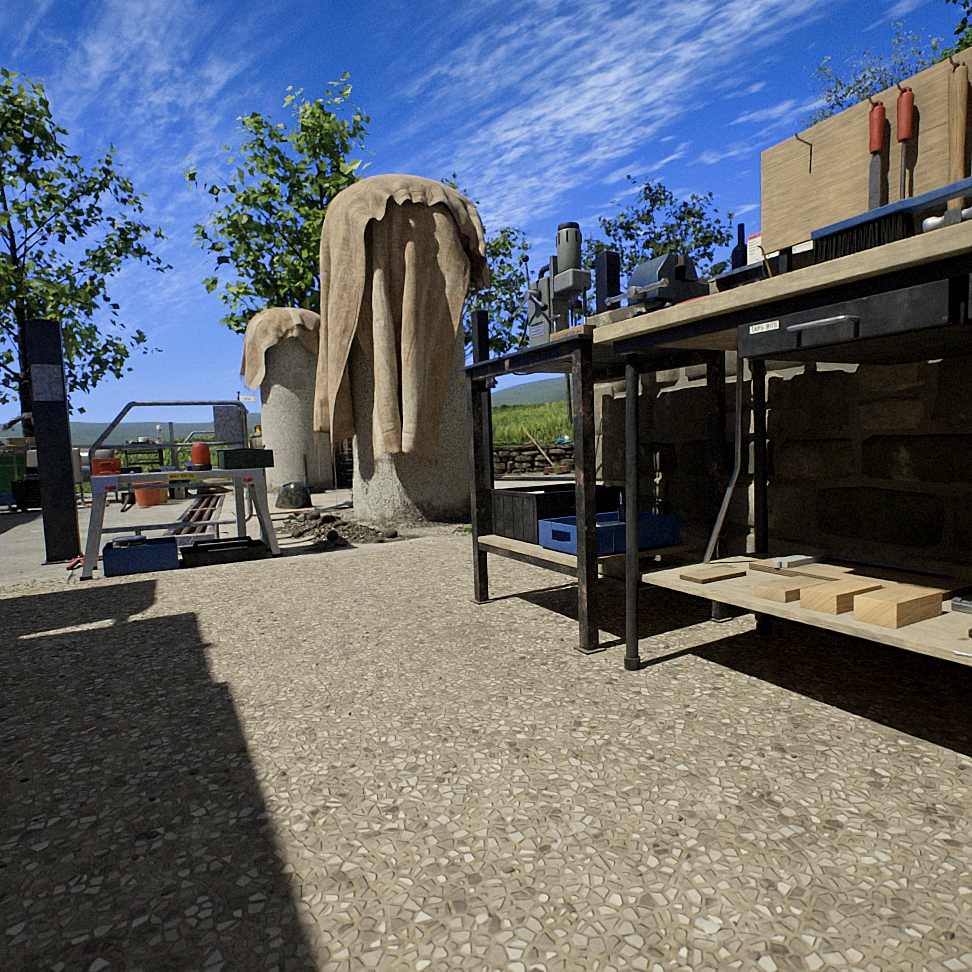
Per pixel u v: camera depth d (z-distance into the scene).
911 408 1.521
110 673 1.676
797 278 1.052
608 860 0.856
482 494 2.237
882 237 0.968
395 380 4.331
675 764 1.099
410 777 1.090
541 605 2.199
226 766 1.154
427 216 4.374
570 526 1.788
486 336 3.828
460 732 1.253
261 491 3.358
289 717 1.355
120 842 0.938
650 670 1.547
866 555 1.644
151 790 1.081
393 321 4.453
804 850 0.861
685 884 0.805
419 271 4.343
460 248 4.437
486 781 1.068
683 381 2.181
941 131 1.322
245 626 2.079
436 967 0.692
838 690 1.385
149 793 1.071
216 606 2.366
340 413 4.648
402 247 4.353
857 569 1.435
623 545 1.794
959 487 1.453
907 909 0.748
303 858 0.885
